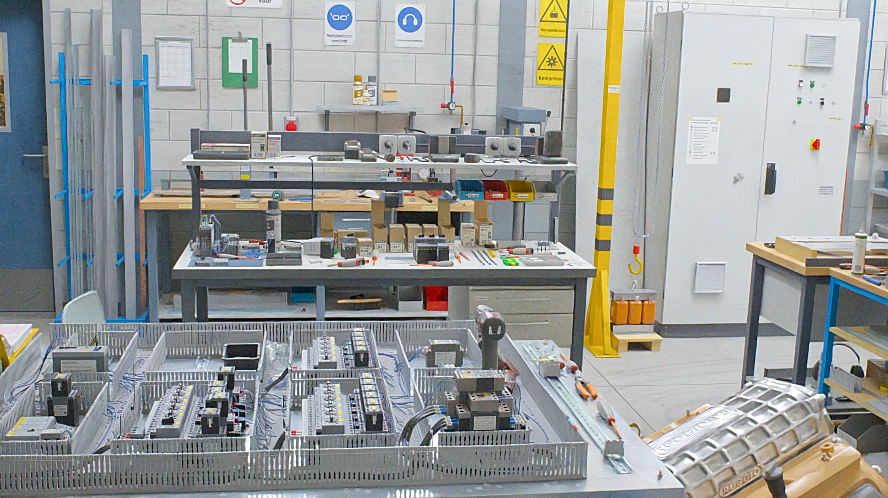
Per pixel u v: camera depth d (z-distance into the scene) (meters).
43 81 6.237
